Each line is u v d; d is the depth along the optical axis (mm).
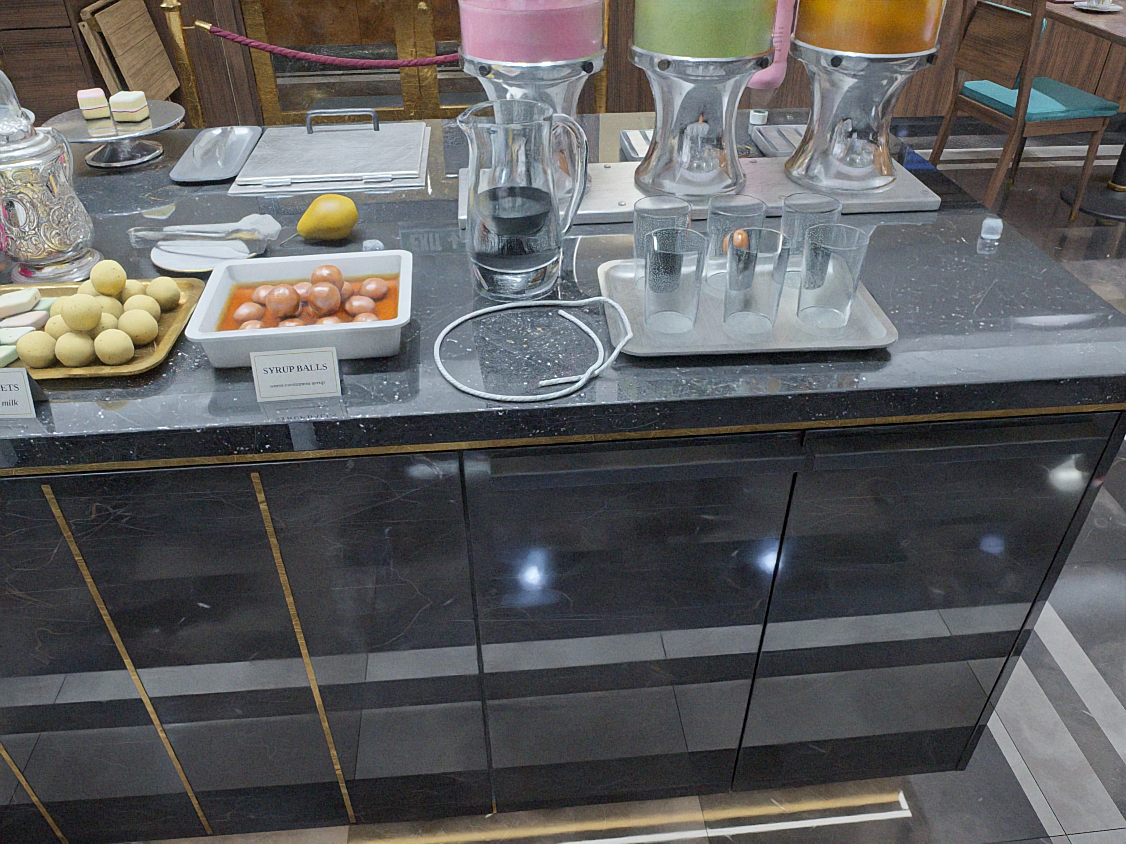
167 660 1074
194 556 976
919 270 1113
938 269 1115
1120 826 1422
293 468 915
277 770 1230
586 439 926
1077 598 1837
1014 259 1139
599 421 883
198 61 3884
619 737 1256
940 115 4341
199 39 3831
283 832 1429
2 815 1240
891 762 1365
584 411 874
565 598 1071
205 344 901
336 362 874
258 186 1367
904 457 943
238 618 1041
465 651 1113
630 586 1069
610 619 1101
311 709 1155
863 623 1153
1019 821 1433
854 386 893
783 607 1118
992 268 1117
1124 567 1910
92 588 989
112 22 3348
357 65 2991
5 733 1131
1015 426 971
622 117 1662
